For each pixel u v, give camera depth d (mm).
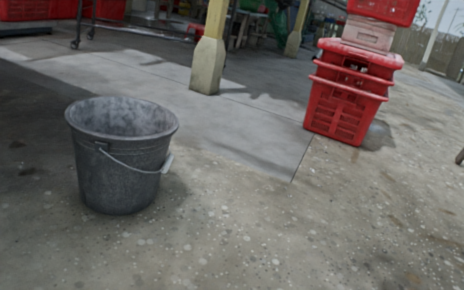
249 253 853
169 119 954
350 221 1085
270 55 4304
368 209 1180
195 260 794
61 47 2466
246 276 779
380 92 1584
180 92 2015
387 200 1271
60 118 1350
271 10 4162
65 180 976
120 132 1023
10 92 1489
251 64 3412
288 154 1484
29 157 1041
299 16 4305
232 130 1614
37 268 665
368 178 1423
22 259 676
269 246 894
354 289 801
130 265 739
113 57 2481
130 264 741
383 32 1587
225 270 784
